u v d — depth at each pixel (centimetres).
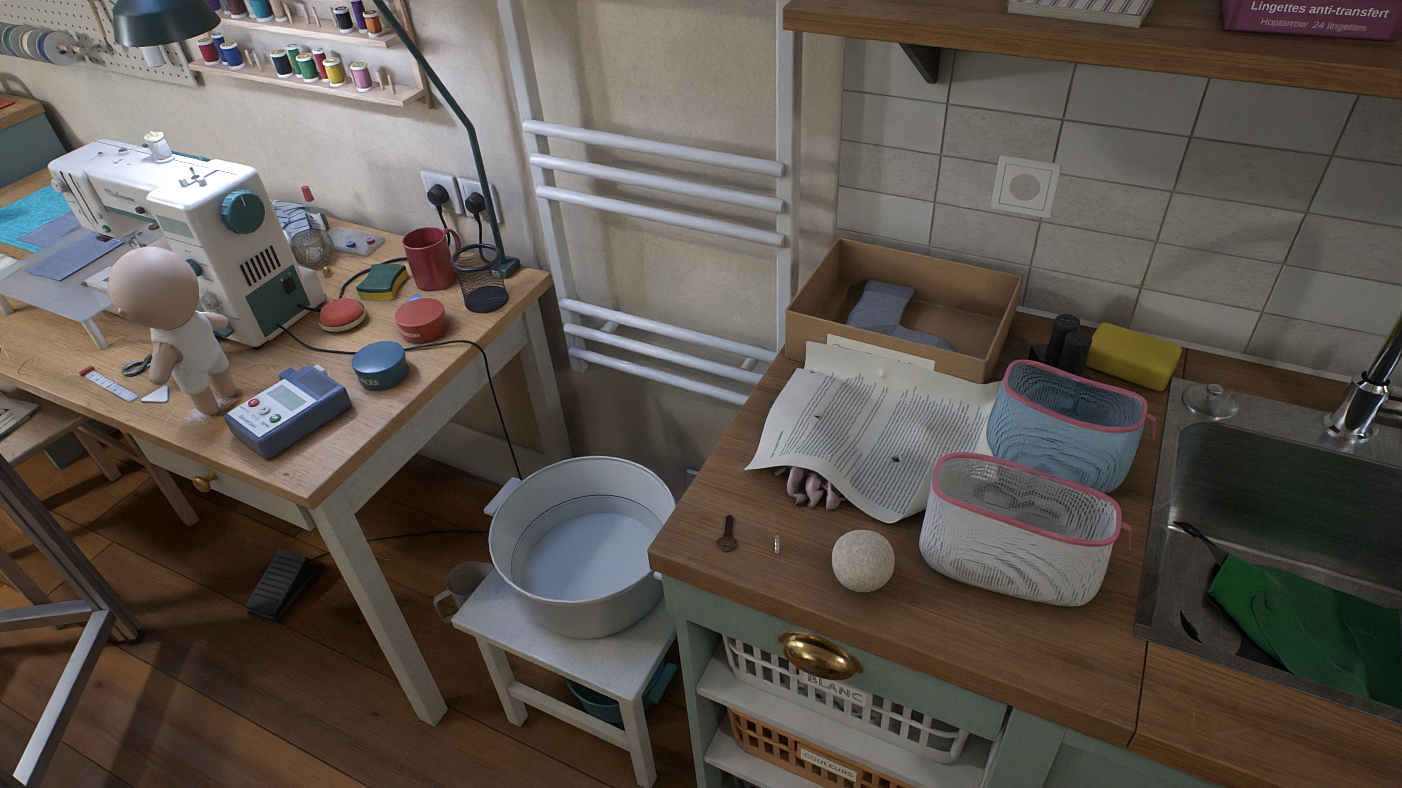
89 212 157.0
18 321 169.8
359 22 151.2
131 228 160.1
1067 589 89.3
